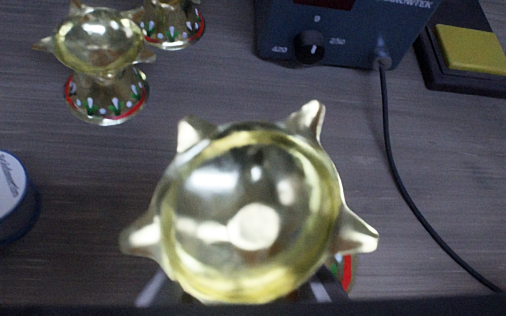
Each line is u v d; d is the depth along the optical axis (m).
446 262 0.286
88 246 0.246
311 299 0.106
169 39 0.330
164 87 0.313
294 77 0.343
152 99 0.306
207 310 0.065
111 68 0.268
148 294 0.102
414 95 0.360
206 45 0.342
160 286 0.108
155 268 0.247
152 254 0.119
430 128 0.345
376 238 0.105
